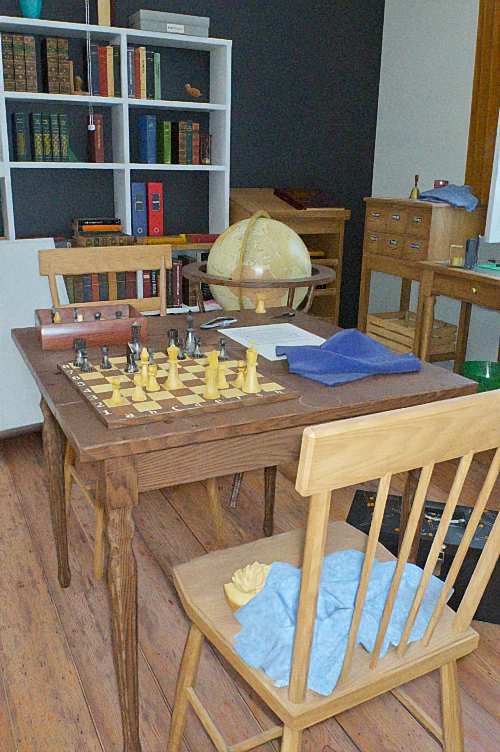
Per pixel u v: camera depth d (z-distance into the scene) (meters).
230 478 2.498
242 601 1.042
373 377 1.324
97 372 1.264
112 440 0.991
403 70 3.824
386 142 4.046
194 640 1.187
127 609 1.138
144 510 2.249
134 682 1.201
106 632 1.653
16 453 2.655
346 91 3.946
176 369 1.185
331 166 4.050
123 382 1.210
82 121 3.317
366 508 1.854
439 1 3.495
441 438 0.758
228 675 1.527
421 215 3.077
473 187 3.323
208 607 1.068
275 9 3.599
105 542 2.051
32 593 1.794
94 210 3.476
